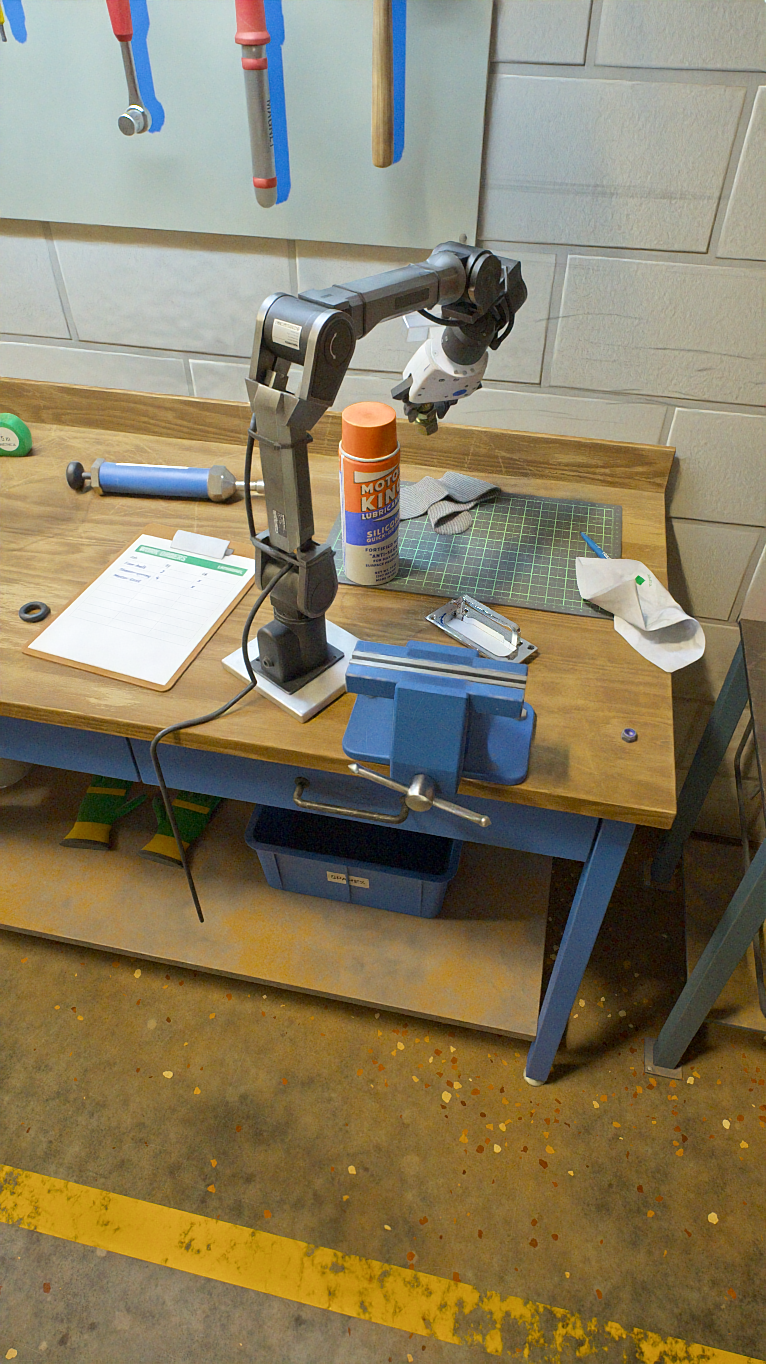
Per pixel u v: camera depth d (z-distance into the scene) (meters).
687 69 1.043
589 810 0.963
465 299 0.993
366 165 1.180
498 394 1.379
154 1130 1.534
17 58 1.181
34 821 1.784
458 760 0.879
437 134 1.137
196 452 1.510
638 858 1.959
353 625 1.166
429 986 1.523
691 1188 1.469
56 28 1.146
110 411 1.536
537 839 1.073
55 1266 1.384
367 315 0.862
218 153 1.210
